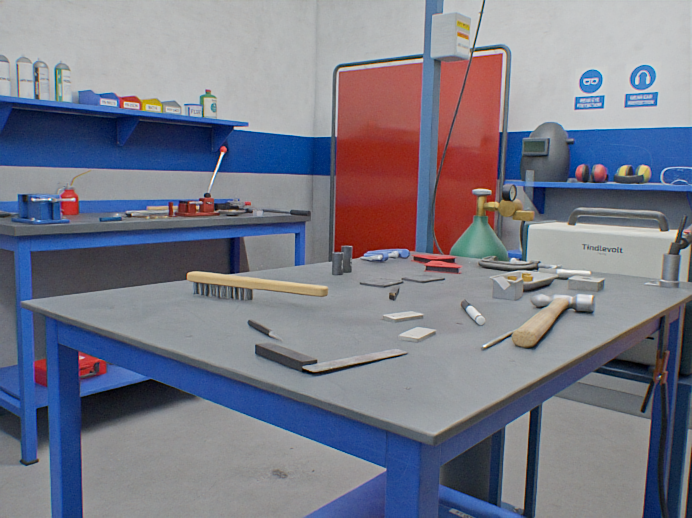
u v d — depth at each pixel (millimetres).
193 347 794
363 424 646
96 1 2946
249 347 800
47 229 2282
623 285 1372
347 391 645
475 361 764
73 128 2921
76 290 3008
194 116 3172
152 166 3257
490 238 1904
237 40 3597
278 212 3163
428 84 1856
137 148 3181
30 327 2289
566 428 2815
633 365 1619
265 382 675
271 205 3922
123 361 933
